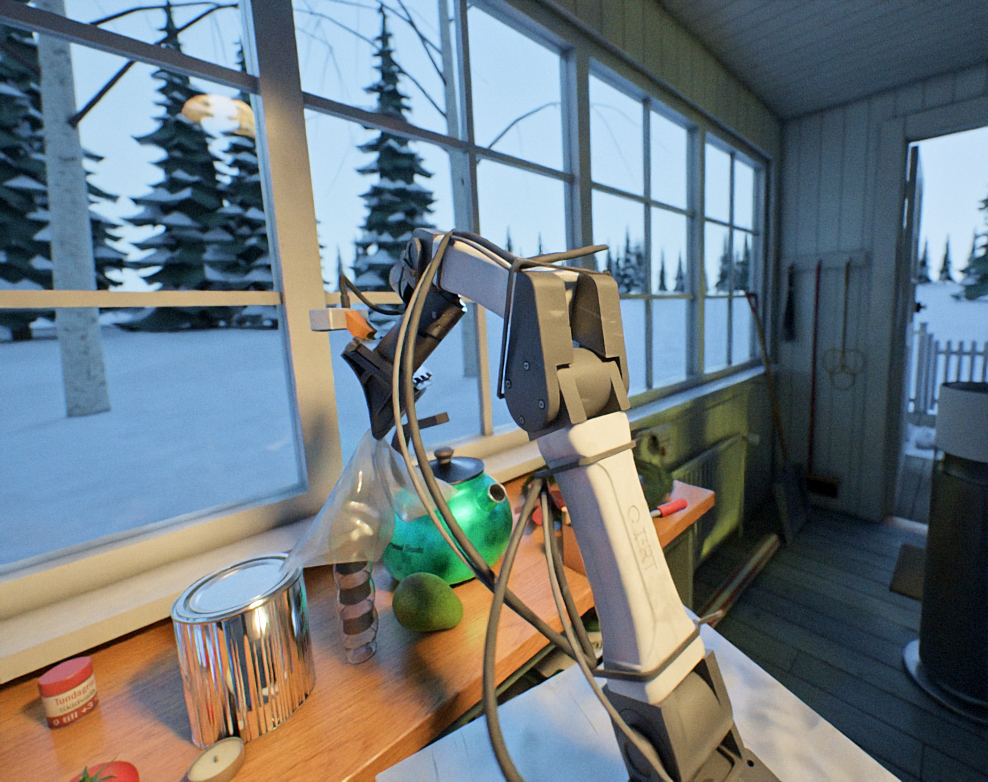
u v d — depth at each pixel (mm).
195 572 621
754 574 1853
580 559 670
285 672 442
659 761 278
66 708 443
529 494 321
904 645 1499
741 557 2040
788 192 2435
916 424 4097
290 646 447
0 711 464
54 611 546
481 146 1031
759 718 429
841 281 2312
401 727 435
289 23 714
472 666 507
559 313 320
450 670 502
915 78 1983
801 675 1390
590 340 363
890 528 2262
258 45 686
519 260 307
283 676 440
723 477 1959
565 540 689
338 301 817
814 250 2381
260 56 688
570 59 1231
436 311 508
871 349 2238
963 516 1212
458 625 573
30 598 549
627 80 1403
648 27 1412
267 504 734
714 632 543
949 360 4283
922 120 1998
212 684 406
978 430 1167
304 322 758
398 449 736
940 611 1288
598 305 351
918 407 4479
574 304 373
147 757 412
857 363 2306
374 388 535
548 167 1196
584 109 1258
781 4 1464
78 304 578
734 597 1704
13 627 519
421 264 467
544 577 670
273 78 703
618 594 308
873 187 2170
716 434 2023
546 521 321
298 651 457
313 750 414
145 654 538
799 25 1578
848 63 1841
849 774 376
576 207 1281
